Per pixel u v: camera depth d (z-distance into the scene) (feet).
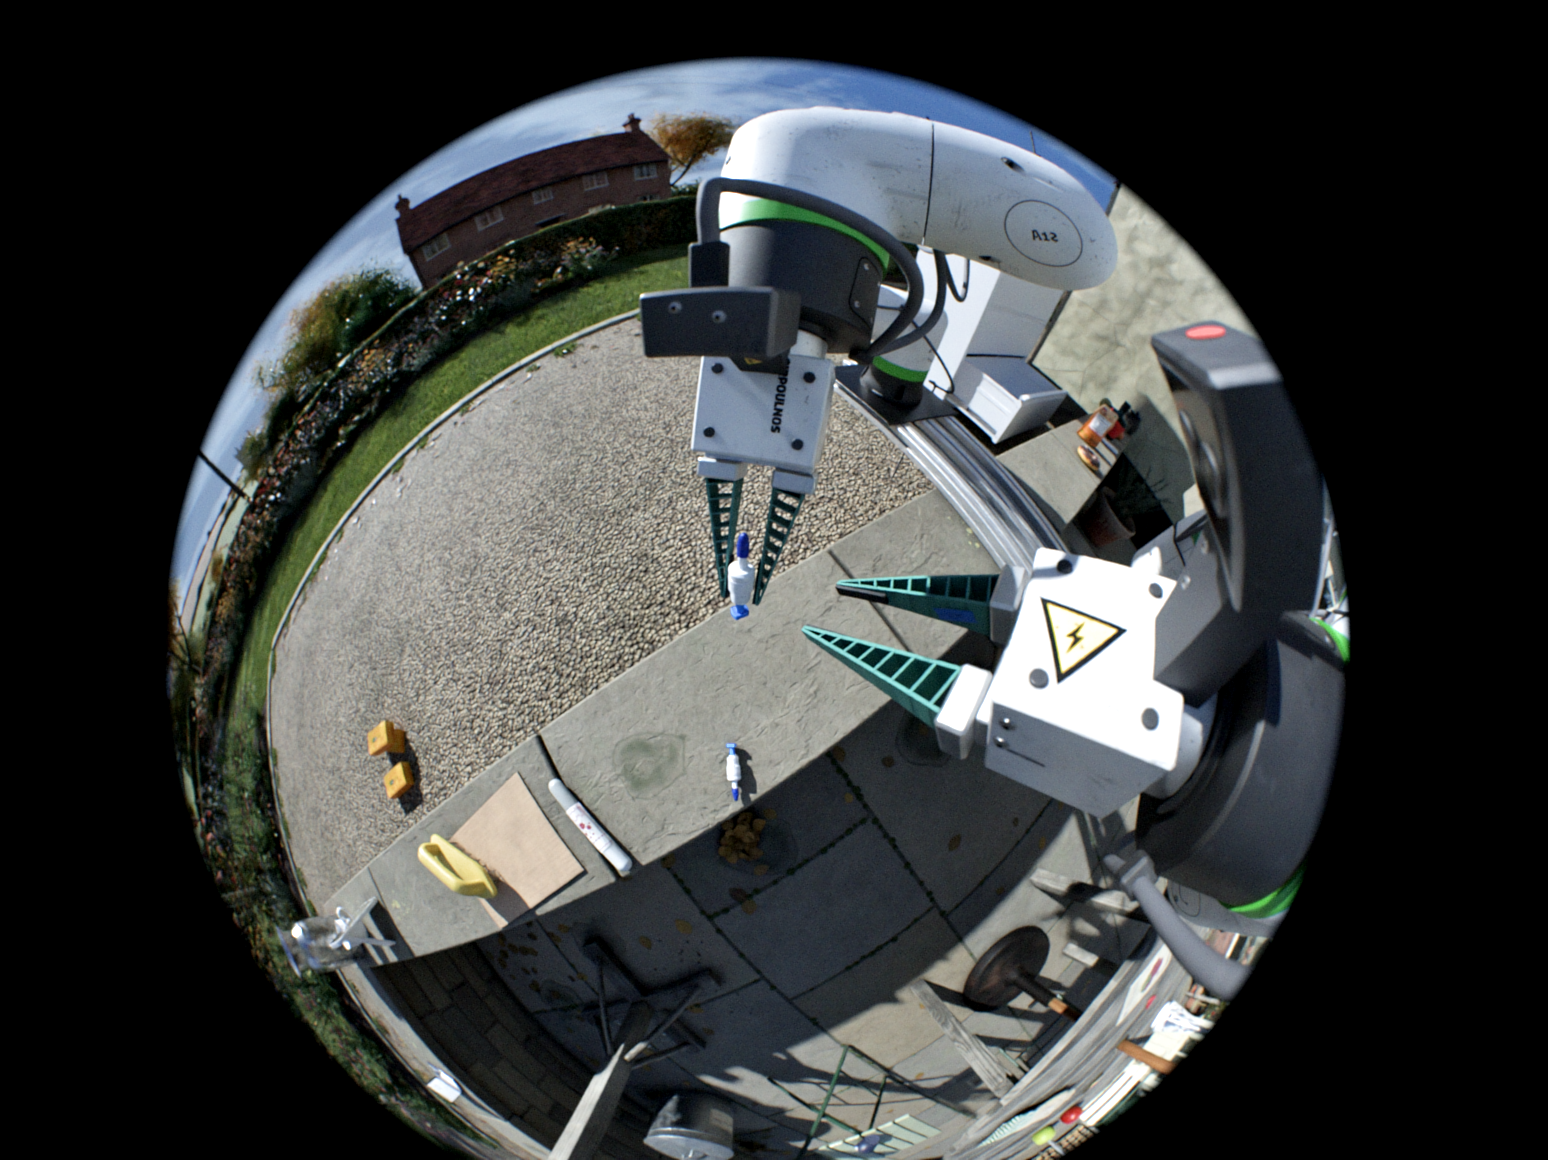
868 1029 2.172
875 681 0.443
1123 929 2.086
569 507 3.590
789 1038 2.162
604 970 2.288
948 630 1.618
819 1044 2.113
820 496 3.649
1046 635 0.247
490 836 1.242
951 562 1.736
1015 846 2.851
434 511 3.694
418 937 0.928
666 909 2.698
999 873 2.760
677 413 4.083
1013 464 2.052
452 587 3.289
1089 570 0.246
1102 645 0.203
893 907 2.717
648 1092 1.644
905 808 3.032
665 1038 2.105
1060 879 2.251
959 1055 1.784
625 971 2.374
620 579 3.311
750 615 1.614
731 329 0.218
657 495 3.622
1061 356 3.336
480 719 2.856
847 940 2.614
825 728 1.474
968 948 2.483
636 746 1.427
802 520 3.543
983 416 3.703
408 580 3.333
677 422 4.018
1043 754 0.247
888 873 2.836
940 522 1.815
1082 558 0.258
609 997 2.271
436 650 3.049
